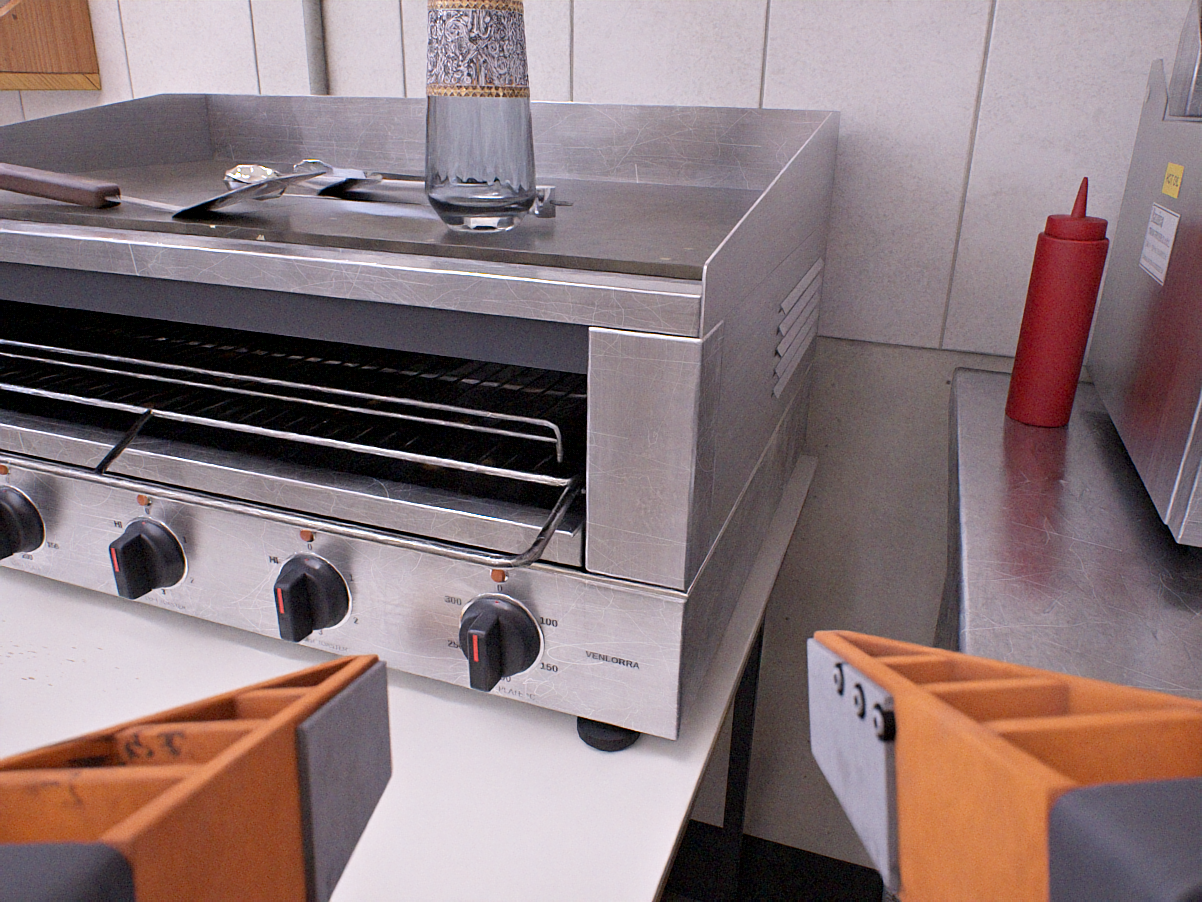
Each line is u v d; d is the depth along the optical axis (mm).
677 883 1359
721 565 587
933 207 906
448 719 578
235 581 614
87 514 643
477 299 474
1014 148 862
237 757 71
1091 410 809
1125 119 823
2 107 1269
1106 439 739
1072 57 820
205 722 84
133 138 1010
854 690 94
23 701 580
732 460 569
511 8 540
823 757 111
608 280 459
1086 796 55
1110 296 790
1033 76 836
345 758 96
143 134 1022
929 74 864
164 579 617
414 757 544
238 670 620
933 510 1023
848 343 989
